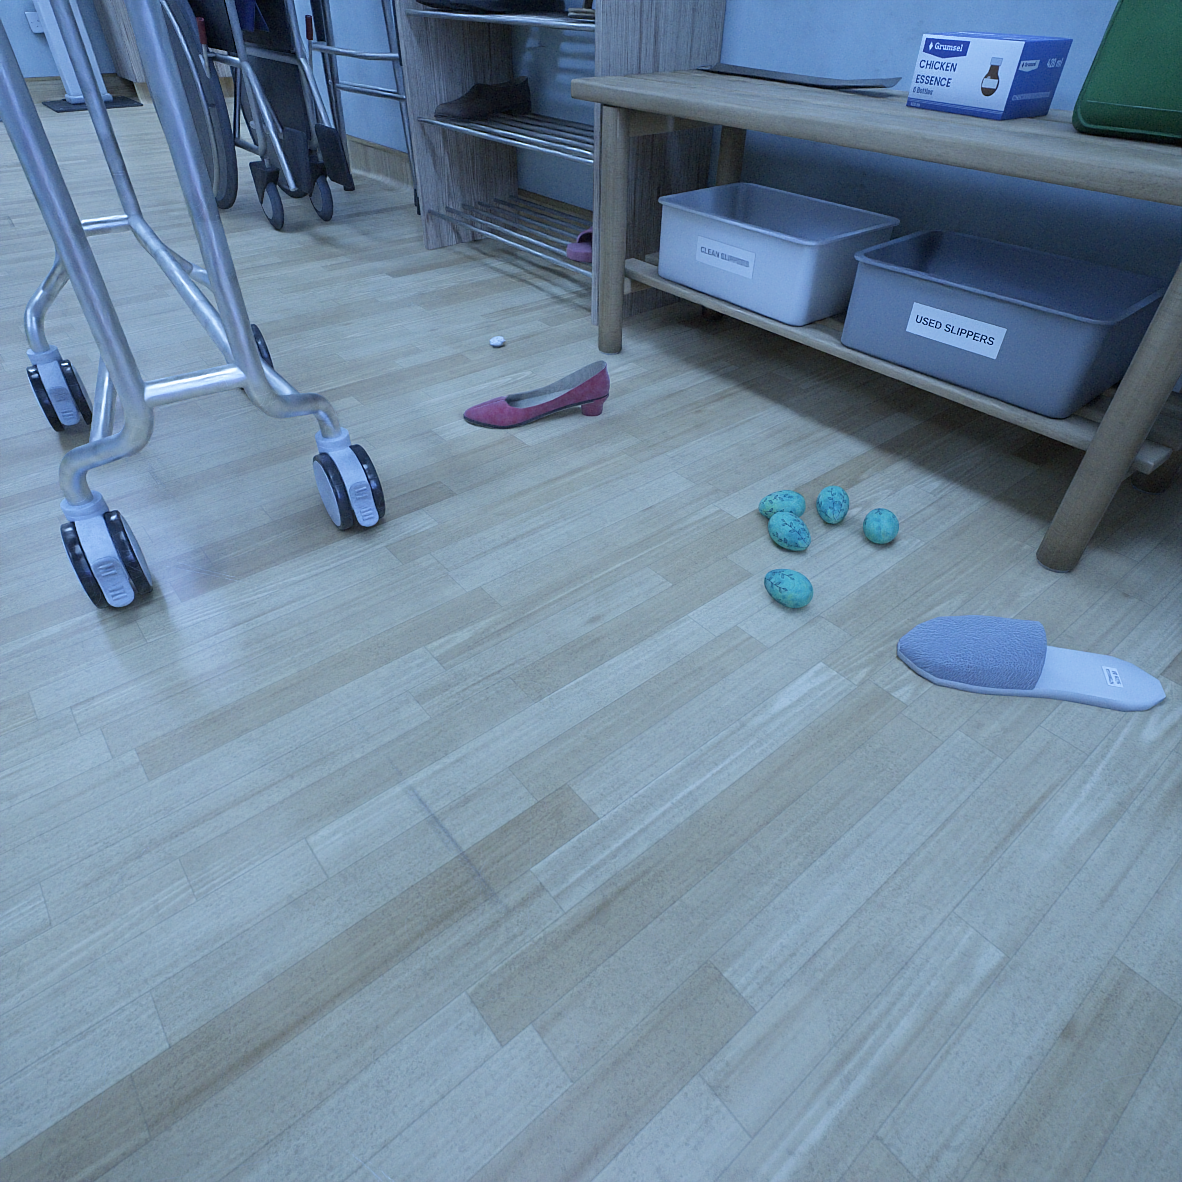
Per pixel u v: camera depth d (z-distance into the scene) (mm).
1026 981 574
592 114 1789
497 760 730
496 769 722
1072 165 777
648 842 663
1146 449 899
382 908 614
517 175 2098
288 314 1655
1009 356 962
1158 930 606
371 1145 491
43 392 1164
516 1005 558
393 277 1858
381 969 577
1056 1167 485
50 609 894
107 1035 540
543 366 1451
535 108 1933
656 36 1356
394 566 964
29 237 2099
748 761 732
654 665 831
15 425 1248
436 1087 517
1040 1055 535
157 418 1272
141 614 889
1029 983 573
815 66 1332
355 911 612
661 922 607
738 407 1323
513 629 874
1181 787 713
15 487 1101
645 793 702
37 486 1104
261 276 1855
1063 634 876
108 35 4073
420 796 697
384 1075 522
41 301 1171
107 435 807
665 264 1358
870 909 617
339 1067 525
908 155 898
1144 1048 539
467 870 641
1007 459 1190
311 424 1260
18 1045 534
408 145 2309
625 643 858
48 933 596
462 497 1091
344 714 773
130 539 860
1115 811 692
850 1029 547
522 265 1942
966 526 1045
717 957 586
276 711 775
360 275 1868
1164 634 878
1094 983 574
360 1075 522
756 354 1506
